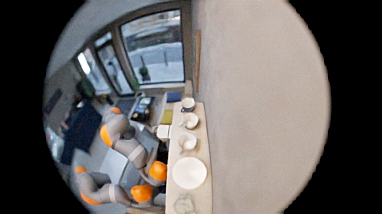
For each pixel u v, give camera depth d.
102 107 2.543
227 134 0.196
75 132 0.881
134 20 1.082
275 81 0.060
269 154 0.060
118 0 0.300
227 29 0.141
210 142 0.368
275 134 0.059
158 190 0.381
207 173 0.292
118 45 1.397
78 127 1.013
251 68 0.100
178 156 0.354
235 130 0.158
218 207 0.135
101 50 1.357
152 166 0.387
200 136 0.420
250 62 0.100
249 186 0.072
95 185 0.158
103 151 1.406
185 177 0.268
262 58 0.073
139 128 0.977
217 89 0.279
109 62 1.707
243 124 0.130
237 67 0.141
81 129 1.108
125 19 0.955
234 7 0.081
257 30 0.062
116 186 0.237
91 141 1.388
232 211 0.072
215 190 0.206
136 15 0.957
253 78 0.100
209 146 0.382
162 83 2.486
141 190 0.280
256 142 0.090
